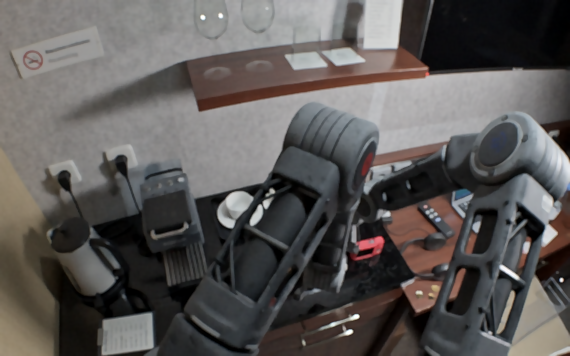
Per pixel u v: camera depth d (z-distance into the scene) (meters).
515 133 0.358
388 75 0.851
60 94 0.800
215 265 0.386
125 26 0.747
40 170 0.929
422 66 0.874
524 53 1.069
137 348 0.884
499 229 0.343
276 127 1.139
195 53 0.866
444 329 0.355
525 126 0.350
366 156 0.414
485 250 0.363
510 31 0.979
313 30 0.926
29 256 0.883
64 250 0.818
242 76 0.803
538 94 1.445
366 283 1.036
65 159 0.940
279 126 1.140
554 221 1.356
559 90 1.474
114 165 1.010
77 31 0.704
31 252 0.901
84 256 0.857
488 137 0.396
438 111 1.324
